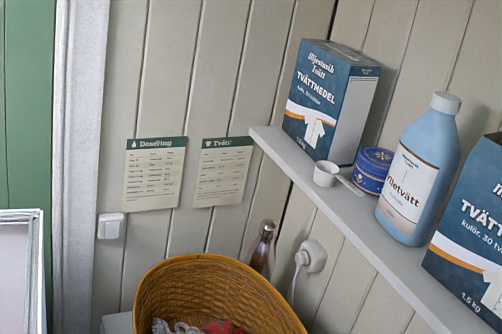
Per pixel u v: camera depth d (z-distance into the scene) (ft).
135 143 3.168
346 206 2.430
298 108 3.129
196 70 3.154
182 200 3.538
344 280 3.170
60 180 3.029
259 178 3.750
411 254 2.057
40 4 2.621
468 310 1.697
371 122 2.993
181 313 3.433
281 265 4.027
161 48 3.002
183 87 3.169
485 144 1.703
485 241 1.664
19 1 2.571
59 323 3.510
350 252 3.130
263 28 3.225
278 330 3.002
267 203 3.895
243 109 3.422
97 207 3.280
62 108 2.848
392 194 2.200
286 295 3.919
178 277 3.361
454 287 1.785
